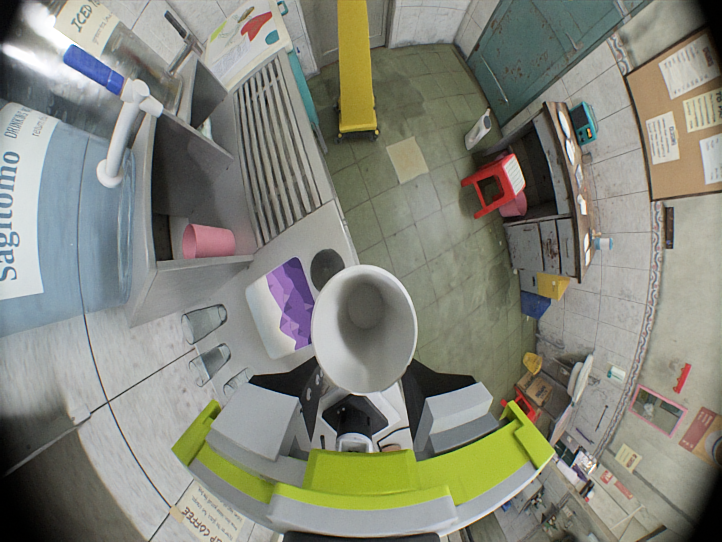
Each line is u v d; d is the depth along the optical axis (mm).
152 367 134
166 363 174
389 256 1182
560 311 809
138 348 113
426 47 1023
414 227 1160
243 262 294
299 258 325
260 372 352
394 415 329
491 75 829
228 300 342
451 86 1053
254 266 333
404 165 1131
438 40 970
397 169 1135
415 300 1194
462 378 65
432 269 1176
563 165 381
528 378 1135
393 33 884
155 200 185
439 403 53
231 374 358
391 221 1163
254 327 343
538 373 1043
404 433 353
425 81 1064
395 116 1105
